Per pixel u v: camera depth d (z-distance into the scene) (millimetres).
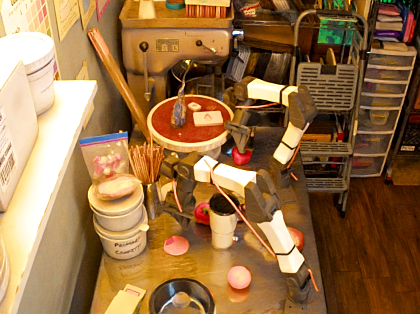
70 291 1502
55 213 1363
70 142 762
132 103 1838
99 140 1400
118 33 2193
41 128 792
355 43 2869
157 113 1940
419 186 3162
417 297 2447
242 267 1457
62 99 863
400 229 2853
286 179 1795
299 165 1948
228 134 1845
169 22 1933
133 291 1448
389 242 2773
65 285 1450
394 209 2992
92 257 1803
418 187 3154
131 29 2007
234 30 2108
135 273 1522
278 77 2646
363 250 2731
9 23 991
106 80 1990
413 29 2613
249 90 1668
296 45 2425
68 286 1482
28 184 683
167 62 2106
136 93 2259
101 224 1481
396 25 2573
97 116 1857
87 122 1688
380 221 2912
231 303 1434
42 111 823
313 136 2897
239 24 2097
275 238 1320
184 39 2029
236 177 1291
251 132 1963
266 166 1943
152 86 2154
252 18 2705
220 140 1817
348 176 2791
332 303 2446
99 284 1484
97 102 1849
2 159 624
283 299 1443
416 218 2923
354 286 2529
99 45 1674
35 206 647
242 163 1927
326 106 2572
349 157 2742
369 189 3145
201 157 1394
